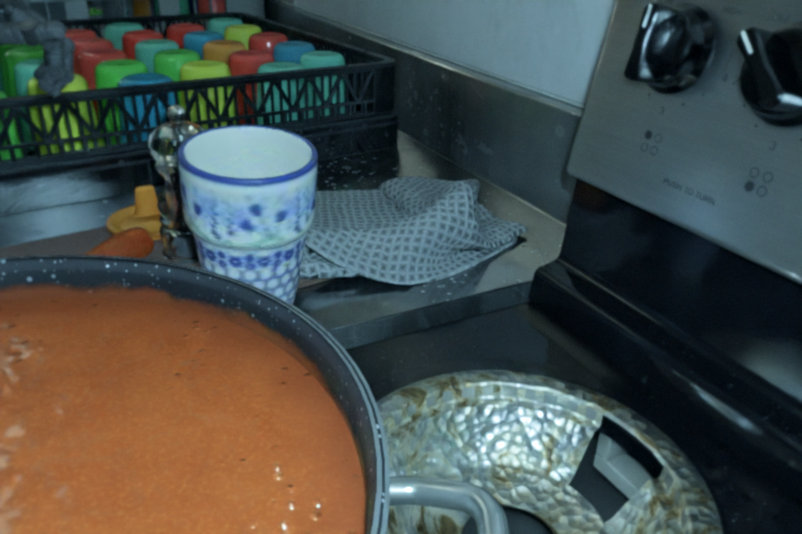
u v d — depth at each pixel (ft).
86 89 2.299
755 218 1.211
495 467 1.386
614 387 1.432
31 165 2.045
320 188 2.328
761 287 1.262
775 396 1.253
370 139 2.678
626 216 1.533
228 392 0.790
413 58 2.743
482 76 2.379
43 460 0.685
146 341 0.878
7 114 2.085
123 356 0.847
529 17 2.167
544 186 2.156
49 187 2.088
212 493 0.653
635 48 1.282
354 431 0.720
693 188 1.319
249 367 0.834
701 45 1.254
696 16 1.264
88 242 1.875
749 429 1.233
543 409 1.400
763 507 1.147
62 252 1.816
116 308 0.948
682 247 1.408
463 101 2.478
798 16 1.140
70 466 0.679
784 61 1.089
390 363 1.486
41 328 0.898
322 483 0.668
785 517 1.129
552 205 2.139
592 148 1.544
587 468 1.522
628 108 1.453
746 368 1.306
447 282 1.754
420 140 2.820
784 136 1.164
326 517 0.630
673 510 1.167
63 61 1.803
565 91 2.084
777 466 1.191
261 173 1.574
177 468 0.680
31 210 2.085
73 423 0.735
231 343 0.880
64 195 2.122
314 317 1.584
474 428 1.398
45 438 0.713
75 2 3.657
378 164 2.570
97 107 2.708
